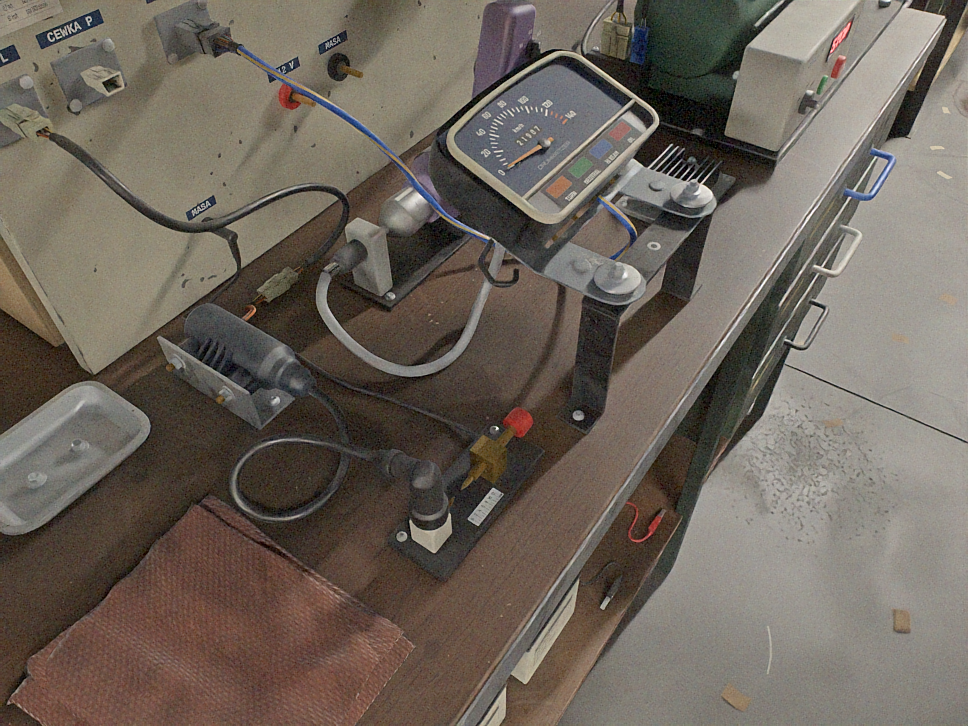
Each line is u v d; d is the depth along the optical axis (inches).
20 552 19.87
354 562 19.49
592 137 20.93
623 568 47.39
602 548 48.35
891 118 41.92
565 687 42.58
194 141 23.31
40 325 23.95
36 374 24.12
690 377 23.52
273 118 25.51
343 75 27.02
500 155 19.88
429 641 18.07
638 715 48.97
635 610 53.73
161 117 22.02
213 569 19.06
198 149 23.55
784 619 53.08
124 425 22.55
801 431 64.05
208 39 20.45
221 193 25.05
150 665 17.24
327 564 19.47
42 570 19.51
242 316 25.75
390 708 17.05
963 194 86.12
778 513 58.78
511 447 21.37
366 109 29.15
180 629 18.05
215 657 17.64
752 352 39.22
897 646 51.66
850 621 52.90
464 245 28.09
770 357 43.10
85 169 20.78
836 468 61.48
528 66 22.25
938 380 67.57
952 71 105.37
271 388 22.51
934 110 98.49
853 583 54.79
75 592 19.08
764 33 29.75
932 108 98.84
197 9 21.37
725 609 53.65
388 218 25.27
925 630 52.37
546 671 43.20
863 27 38.54
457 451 21.79
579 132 21.17
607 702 49.55
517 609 18.56
